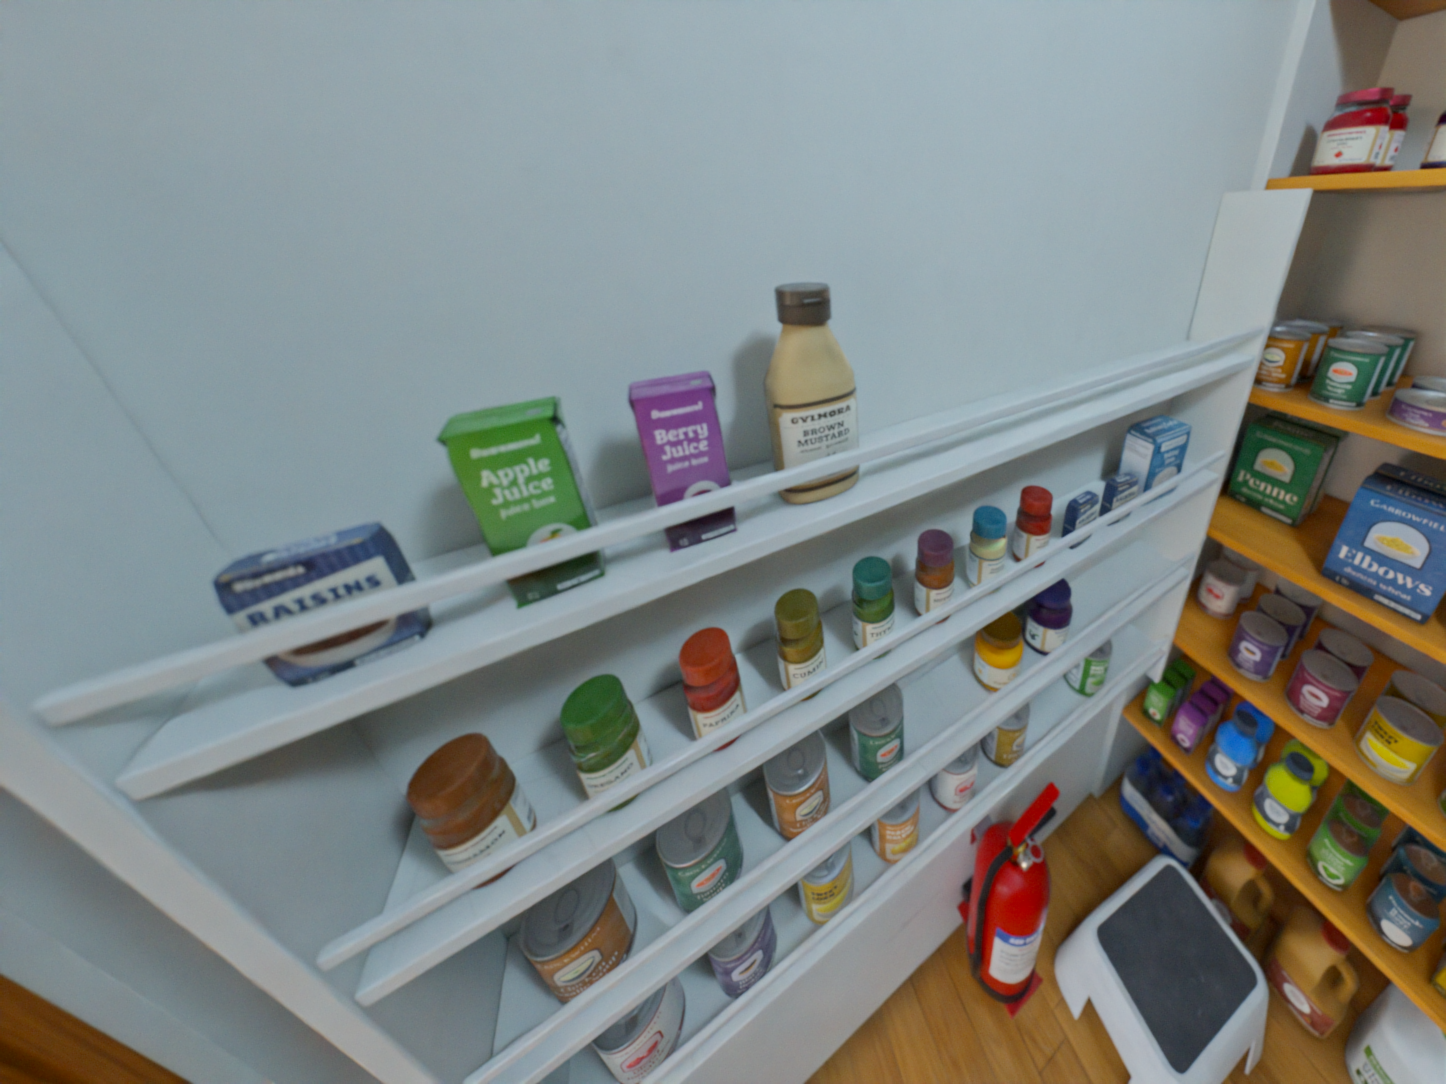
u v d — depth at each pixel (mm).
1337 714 796
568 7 253
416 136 238
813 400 315
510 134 256
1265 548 820
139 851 191
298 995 242
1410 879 779
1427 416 617
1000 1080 890
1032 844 798
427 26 228
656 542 308
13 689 163
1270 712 843
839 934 562
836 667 397
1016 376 557
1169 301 693
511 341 286
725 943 489
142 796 187
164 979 295
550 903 377
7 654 163
